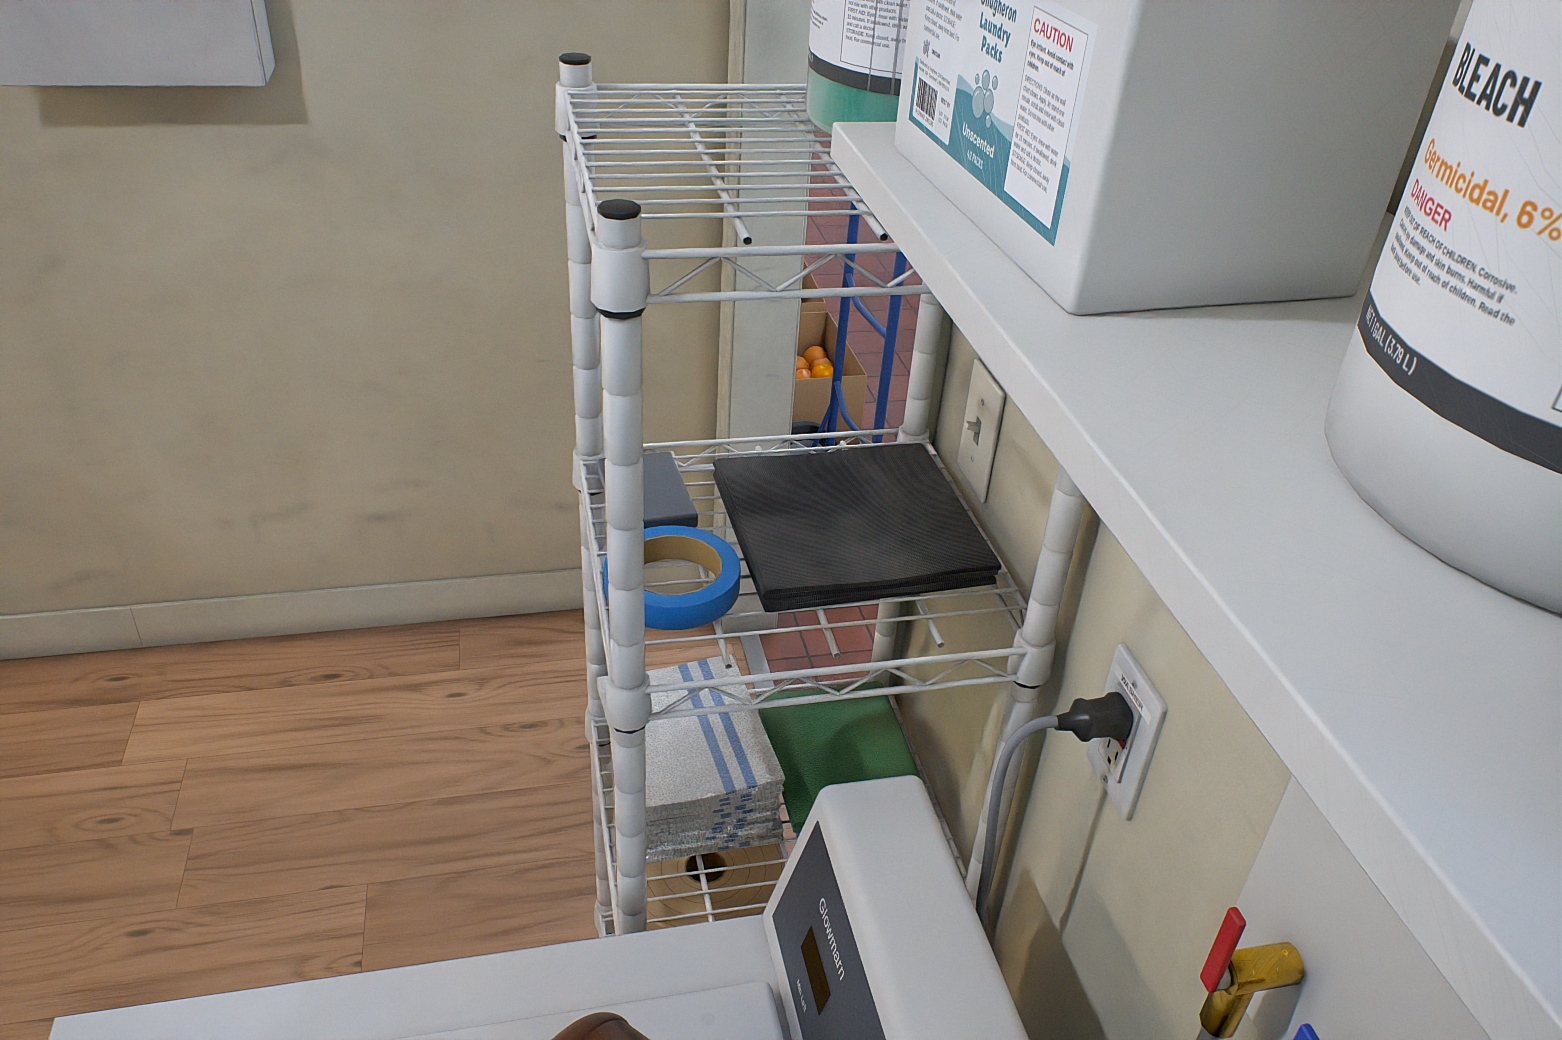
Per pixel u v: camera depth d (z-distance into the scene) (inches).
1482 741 10.90
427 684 99.73
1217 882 30.39
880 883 34.21
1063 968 40.07
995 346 17.61
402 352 91.59
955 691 48.38
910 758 49.86
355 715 96.33
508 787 91.14
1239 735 28.94
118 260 83.25
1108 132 16.36
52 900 80.61
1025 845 42.47
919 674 52.76
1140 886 34.39
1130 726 33.49
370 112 81.28
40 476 91.01
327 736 94.28
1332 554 13.20
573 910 82.49
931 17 21.41
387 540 100.85
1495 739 10.93
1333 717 11.04
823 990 34.82
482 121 83.19
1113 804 35.64
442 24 79.14
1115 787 34.96
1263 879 27.86
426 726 95.81
